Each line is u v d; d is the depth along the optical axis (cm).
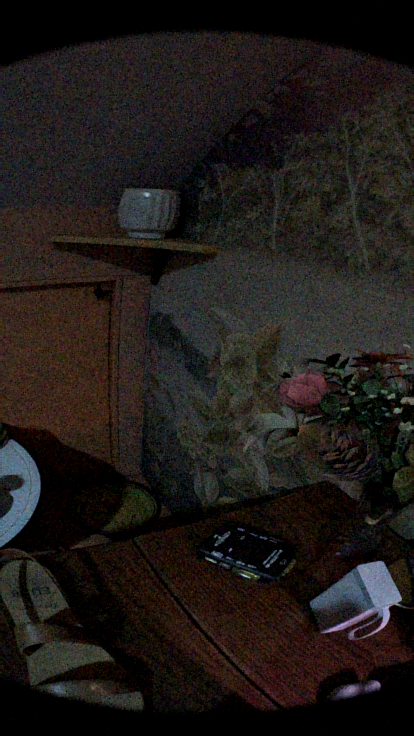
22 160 56.8
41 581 30.1
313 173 47.2
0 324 93.0
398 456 27.4
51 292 94.5
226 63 37.3
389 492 28.7
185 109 50.8
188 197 78.4
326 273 51.4
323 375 36.7
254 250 63.8
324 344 54.9
